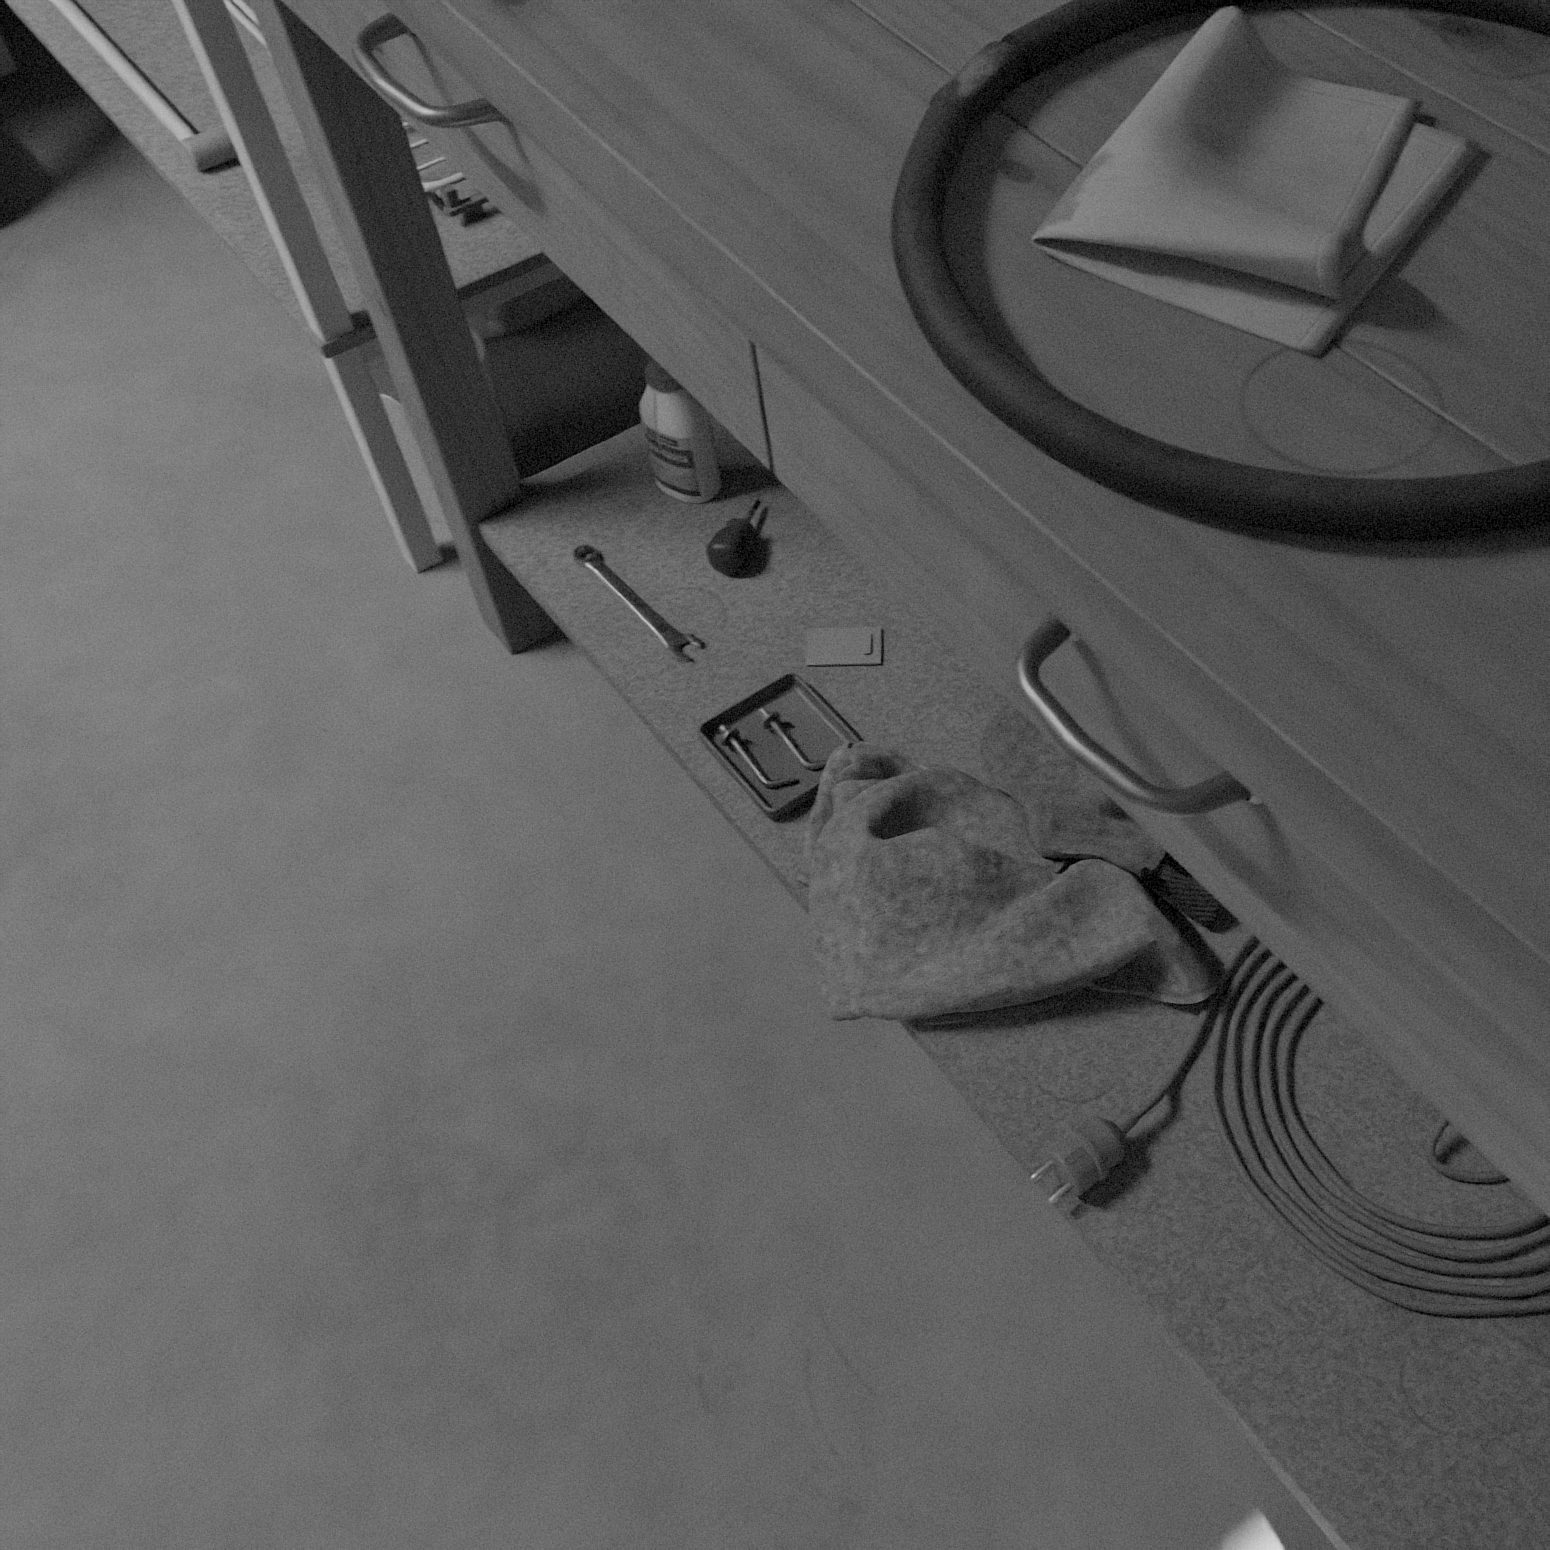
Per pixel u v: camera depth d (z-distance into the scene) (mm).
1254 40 770
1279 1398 1134
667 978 1543
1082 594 618
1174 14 819
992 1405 1311
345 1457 1304
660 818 1652
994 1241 1387
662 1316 1358
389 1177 1435
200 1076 1498
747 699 1489
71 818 1669
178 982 1555
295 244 1557
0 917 1603
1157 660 598
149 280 2174
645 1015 1520
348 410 1703
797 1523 1265
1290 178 736
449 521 1693
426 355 1508
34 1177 1447
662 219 759
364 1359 1346
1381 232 712
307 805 1672
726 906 1588
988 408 649
